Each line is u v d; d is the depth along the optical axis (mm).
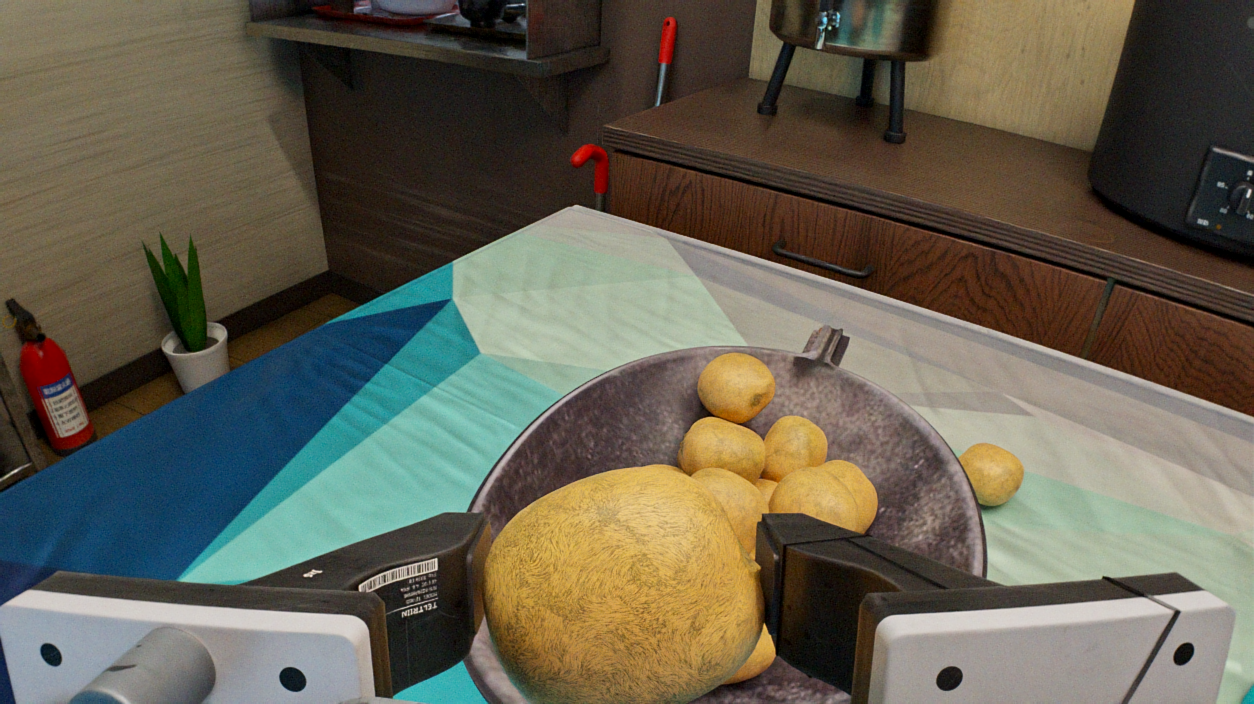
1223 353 739
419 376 643
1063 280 806
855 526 389
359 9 1928
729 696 365
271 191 2135
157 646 67
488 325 724
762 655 356
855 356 712
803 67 1333
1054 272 808
